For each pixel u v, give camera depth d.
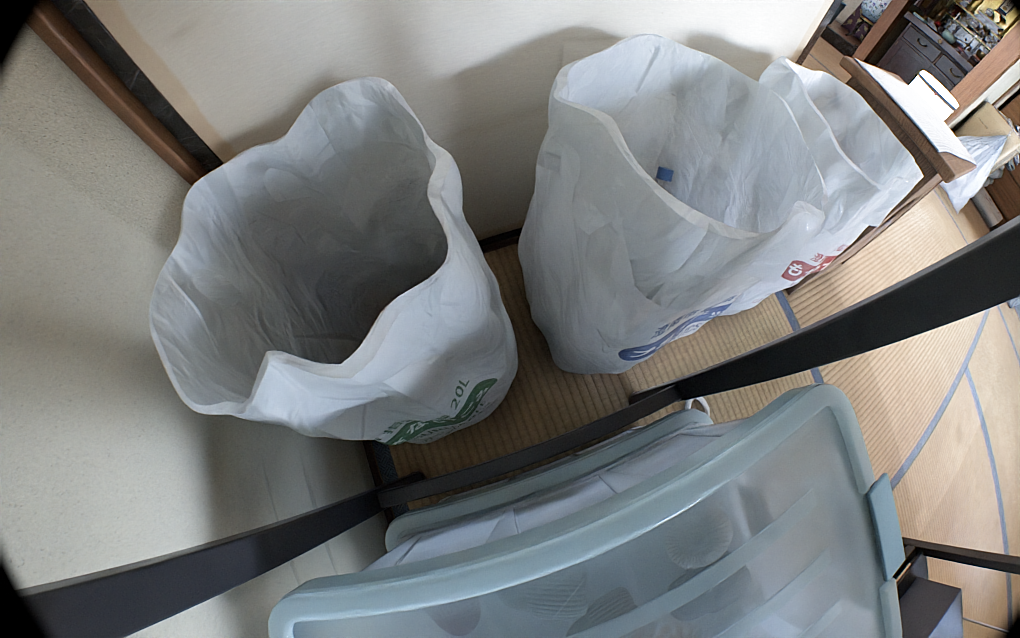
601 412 0.540
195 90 0.168
